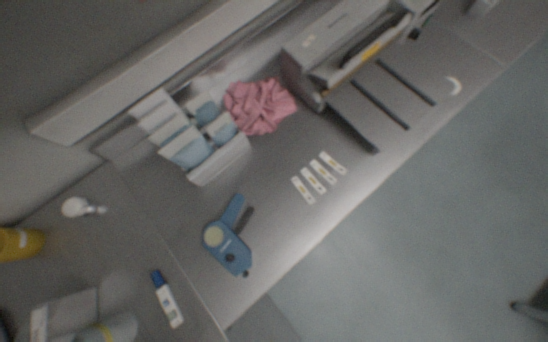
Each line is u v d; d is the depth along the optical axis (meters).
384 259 1.460
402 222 1.518
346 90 0.701
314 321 1.384
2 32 0.400
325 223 0.663
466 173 1.588
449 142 1.658
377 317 1.372
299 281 1.451
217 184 0.715
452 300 1.378
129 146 0.759
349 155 0.718
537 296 1.364
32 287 0.659
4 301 0.653
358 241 1.500
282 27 0.831
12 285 0.664
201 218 0.687
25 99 0.494
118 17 0.492
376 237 1.501
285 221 0.671
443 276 1.416
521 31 0.812
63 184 0.730
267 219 0.676
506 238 1.459
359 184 0.690
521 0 0.850
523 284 1.385
